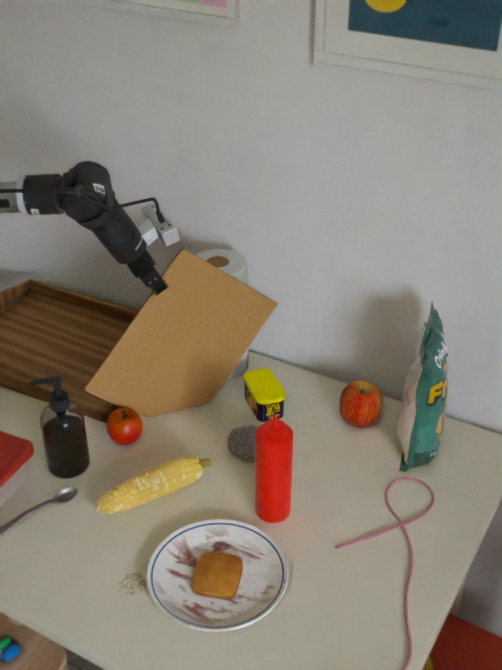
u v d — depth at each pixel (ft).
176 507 4.398
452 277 4.626
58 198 4.025
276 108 4.669
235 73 4.692
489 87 3.990
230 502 4.429
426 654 3.691
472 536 4.240
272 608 3.798
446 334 4.821
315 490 4.504
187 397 4.944
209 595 3.883
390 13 4.081
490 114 4.095
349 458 4.713
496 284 4.513
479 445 4.807
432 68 4.099
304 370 5.395
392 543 4.200
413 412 4.484
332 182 4.717
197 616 3.807
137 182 5.437
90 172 4.035
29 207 4.043
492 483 4.553
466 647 4.852
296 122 4.648
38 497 4.454
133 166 5.389
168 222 4.288
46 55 5.309
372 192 4.621
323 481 4.561
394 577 4.024
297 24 4.370
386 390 5.234
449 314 4.748
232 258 5.080
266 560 4.070
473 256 4.502
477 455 4.737
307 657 3.662
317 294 5.145
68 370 5.342
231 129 4.883
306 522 4.314
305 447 4.787
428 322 4.421
